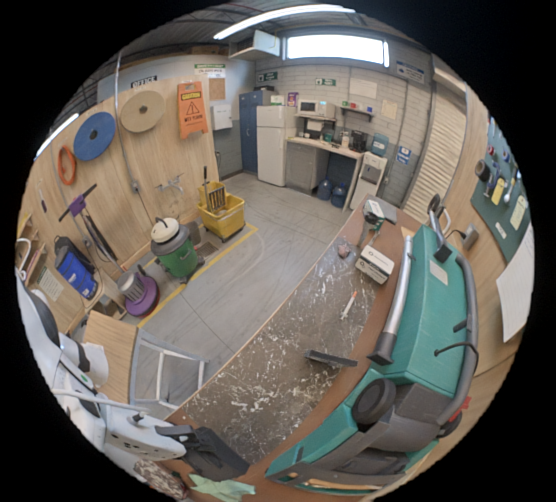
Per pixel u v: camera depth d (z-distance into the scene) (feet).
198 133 4.069
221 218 4.990
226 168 9.447
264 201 7.902
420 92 1.915
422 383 0.431
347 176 7.742
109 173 2.406
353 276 1.559
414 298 0.907
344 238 1.938
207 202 5.015
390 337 0.800
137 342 1.215
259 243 5.939
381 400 0.420
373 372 0.681
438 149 3.265
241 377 0.960
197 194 5.576
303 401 0.843
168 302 4.251
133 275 3.495
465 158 1.179
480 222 0.916
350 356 1.055
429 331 0.620
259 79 5.891
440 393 0.330
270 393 0.888
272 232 6.347
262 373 0.989
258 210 7.353
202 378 2.681
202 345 3.548
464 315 0.606
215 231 5.678
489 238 0.678
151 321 3.770
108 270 3.593
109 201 2.830
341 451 0.333
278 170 8.145
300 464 0.335
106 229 3.093
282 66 4.560
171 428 0.262
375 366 0.862
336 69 3.541
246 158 9.603
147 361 2.958
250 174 10.453
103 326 1.142
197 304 4.301
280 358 1.068
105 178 2.365
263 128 6.783
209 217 5.219
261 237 6.150
